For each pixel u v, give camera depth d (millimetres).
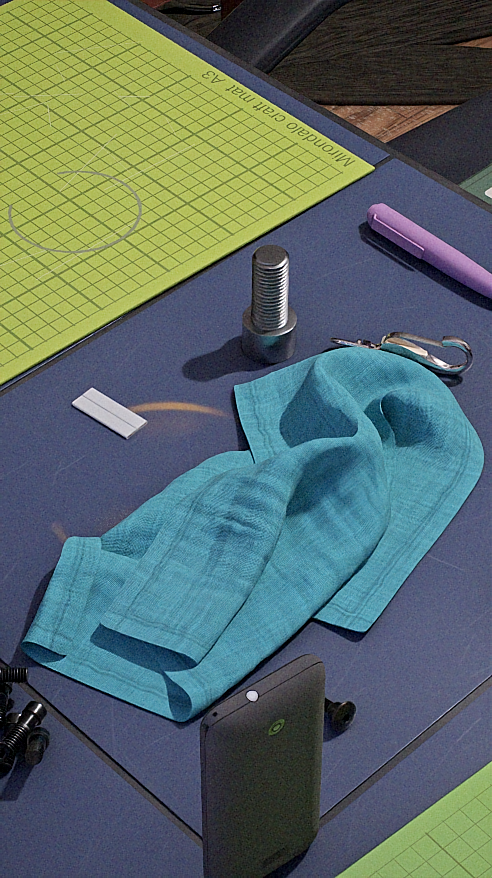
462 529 992
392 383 1046
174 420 1047
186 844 856
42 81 1268
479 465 1022
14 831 861
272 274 1042
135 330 1099
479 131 1594
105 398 1056
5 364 1074
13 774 883
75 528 991
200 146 1218
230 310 1112
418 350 1070
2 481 1014
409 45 2599
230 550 953
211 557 955
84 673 922
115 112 1244
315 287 1126
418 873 843
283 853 833
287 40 1468
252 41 1470
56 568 942
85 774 883
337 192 1192
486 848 852
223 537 958
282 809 810
